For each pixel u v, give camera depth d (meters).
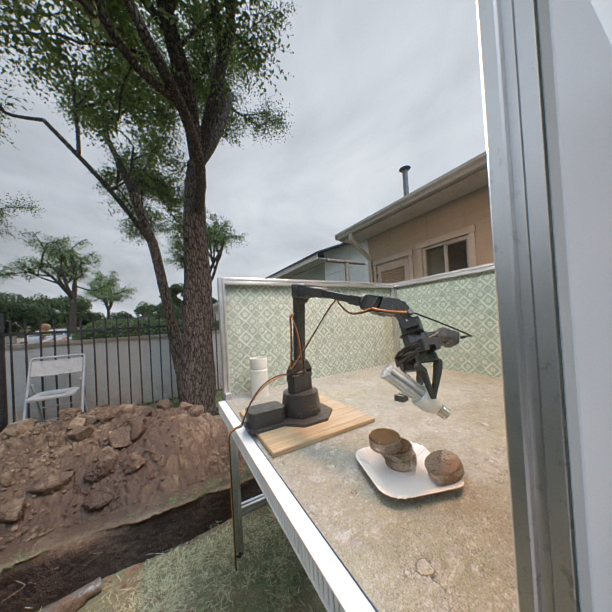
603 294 0.164
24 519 1.311
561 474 0.139
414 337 0.553
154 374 3.568
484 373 1.250
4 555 1.184
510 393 0.158
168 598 0.951
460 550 0.342
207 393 2.760
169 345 3.463
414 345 0.525
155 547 1.402
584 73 0.163
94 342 3.046
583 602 0.133
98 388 3.239
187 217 2.650
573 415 0.134
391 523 0.393
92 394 3.206
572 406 0.134
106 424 1.744
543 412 0.144
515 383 0.156
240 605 0.917
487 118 0.163
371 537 0.370
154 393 3.558
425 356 0.495
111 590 0.998
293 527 0.403
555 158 0.135
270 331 1.267
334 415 0.810
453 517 0.397
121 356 3.378
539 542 0.154
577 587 0.136
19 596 1.142
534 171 0.143
